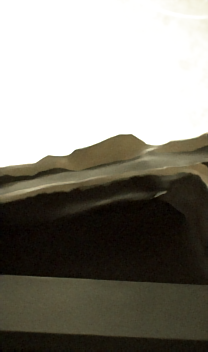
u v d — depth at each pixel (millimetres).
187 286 163
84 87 320
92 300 155
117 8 311
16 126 336
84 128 322
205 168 204
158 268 195
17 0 332
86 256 196
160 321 149
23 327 144
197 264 194
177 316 151
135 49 309
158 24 304
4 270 202
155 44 305
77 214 197
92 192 202
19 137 336
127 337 143
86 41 319
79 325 146
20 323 145
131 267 195
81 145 323
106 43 315
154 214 191
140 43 308
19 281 161
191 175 197
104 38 315
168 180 196
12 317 147
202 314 152
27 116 334
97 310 151
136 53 309
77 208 199
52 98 328
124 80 312
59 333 143
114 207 194
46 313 149
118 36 312
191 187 195
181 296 159
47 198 206
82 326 145
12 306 151
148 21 306
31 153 334
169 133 305
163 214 191
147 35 306
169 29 302
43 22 327
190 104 300
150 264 194
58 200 204
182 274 195
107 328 145
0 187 222
